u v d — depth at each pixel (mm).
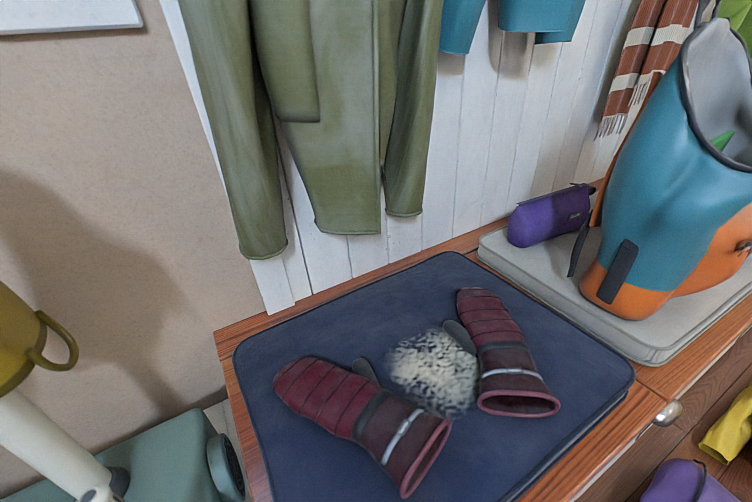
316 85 365
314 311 556
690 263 417
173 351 570
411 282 600
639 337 469
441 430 337
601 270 496
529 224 630
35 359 317
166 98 409
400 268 710
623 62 747
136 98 395
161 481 433
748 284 542
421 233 738
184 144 441
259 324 597
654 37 731
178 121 426
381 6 372
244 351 492
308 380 416
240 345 503
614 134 950
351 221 466
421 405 405
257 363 471
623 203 424
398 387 428
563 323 499
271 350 489
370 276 693
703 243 392
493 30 589
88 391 527
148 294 506
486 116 672
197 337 581
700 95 459
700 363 475
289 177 522
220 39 309
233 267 556
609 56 782
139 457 460
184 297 537
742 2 797
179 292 529
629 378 418
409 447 323
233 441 585
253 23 328
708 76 452
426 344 484
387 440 333
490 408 387
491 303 512
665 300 463
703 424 845
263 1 314
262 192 418
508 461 346
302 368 435
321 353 478
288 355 480
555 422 377
